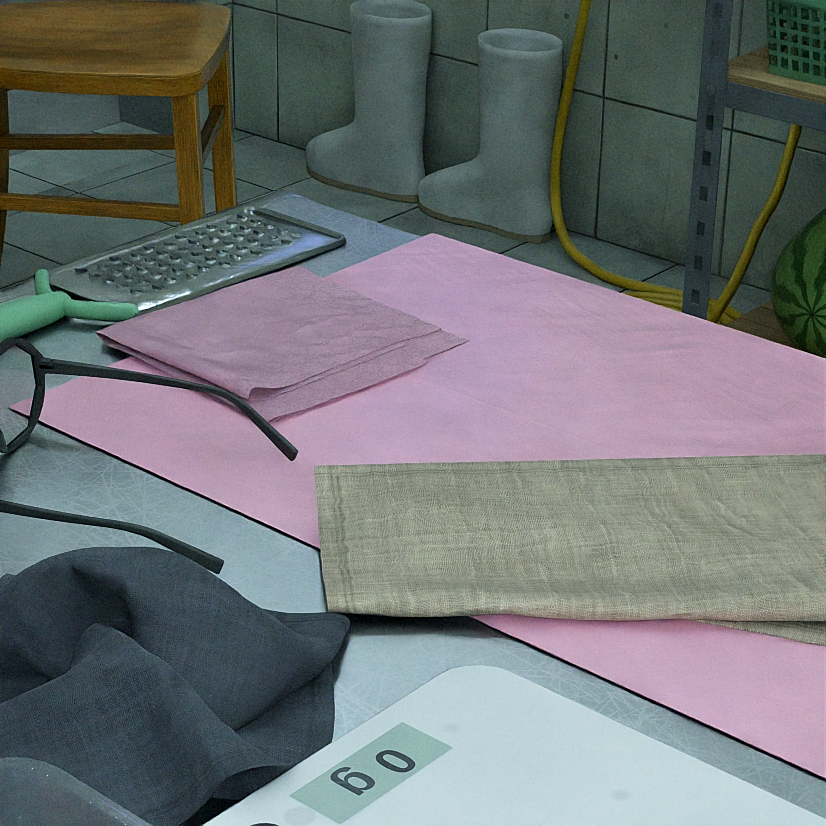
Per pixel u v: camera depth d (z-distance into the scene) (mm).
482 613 858
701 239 2830
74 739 742
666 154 3457
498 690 786
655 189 3495
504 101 3485
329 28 3871
